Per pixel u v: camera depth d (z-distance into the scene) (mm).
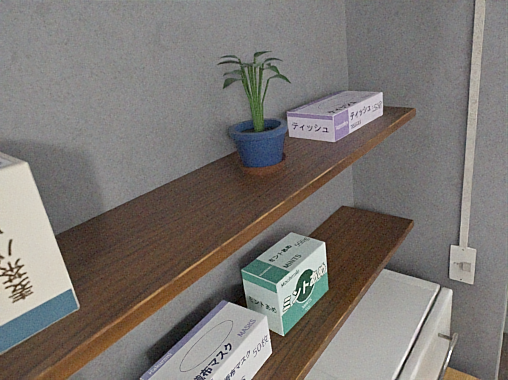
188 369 596
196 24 679
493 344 1209
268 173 664
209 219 530
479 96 984
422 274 1262
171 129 664
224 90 754
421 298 1049
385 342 923
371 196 1264
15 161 331
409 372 844
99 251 478
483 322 1201
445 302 1031
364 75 1132
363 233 1072
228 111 770
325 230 1105
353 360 884
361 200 1291
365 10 1065
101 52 549
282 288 726
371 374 846
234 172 686
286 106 927
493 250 1104
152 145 638
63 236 523
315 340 738
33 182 332
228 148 784
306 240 838
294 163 701
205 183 651
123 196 607
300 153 748
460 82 997
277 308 733
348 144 773
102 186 577
